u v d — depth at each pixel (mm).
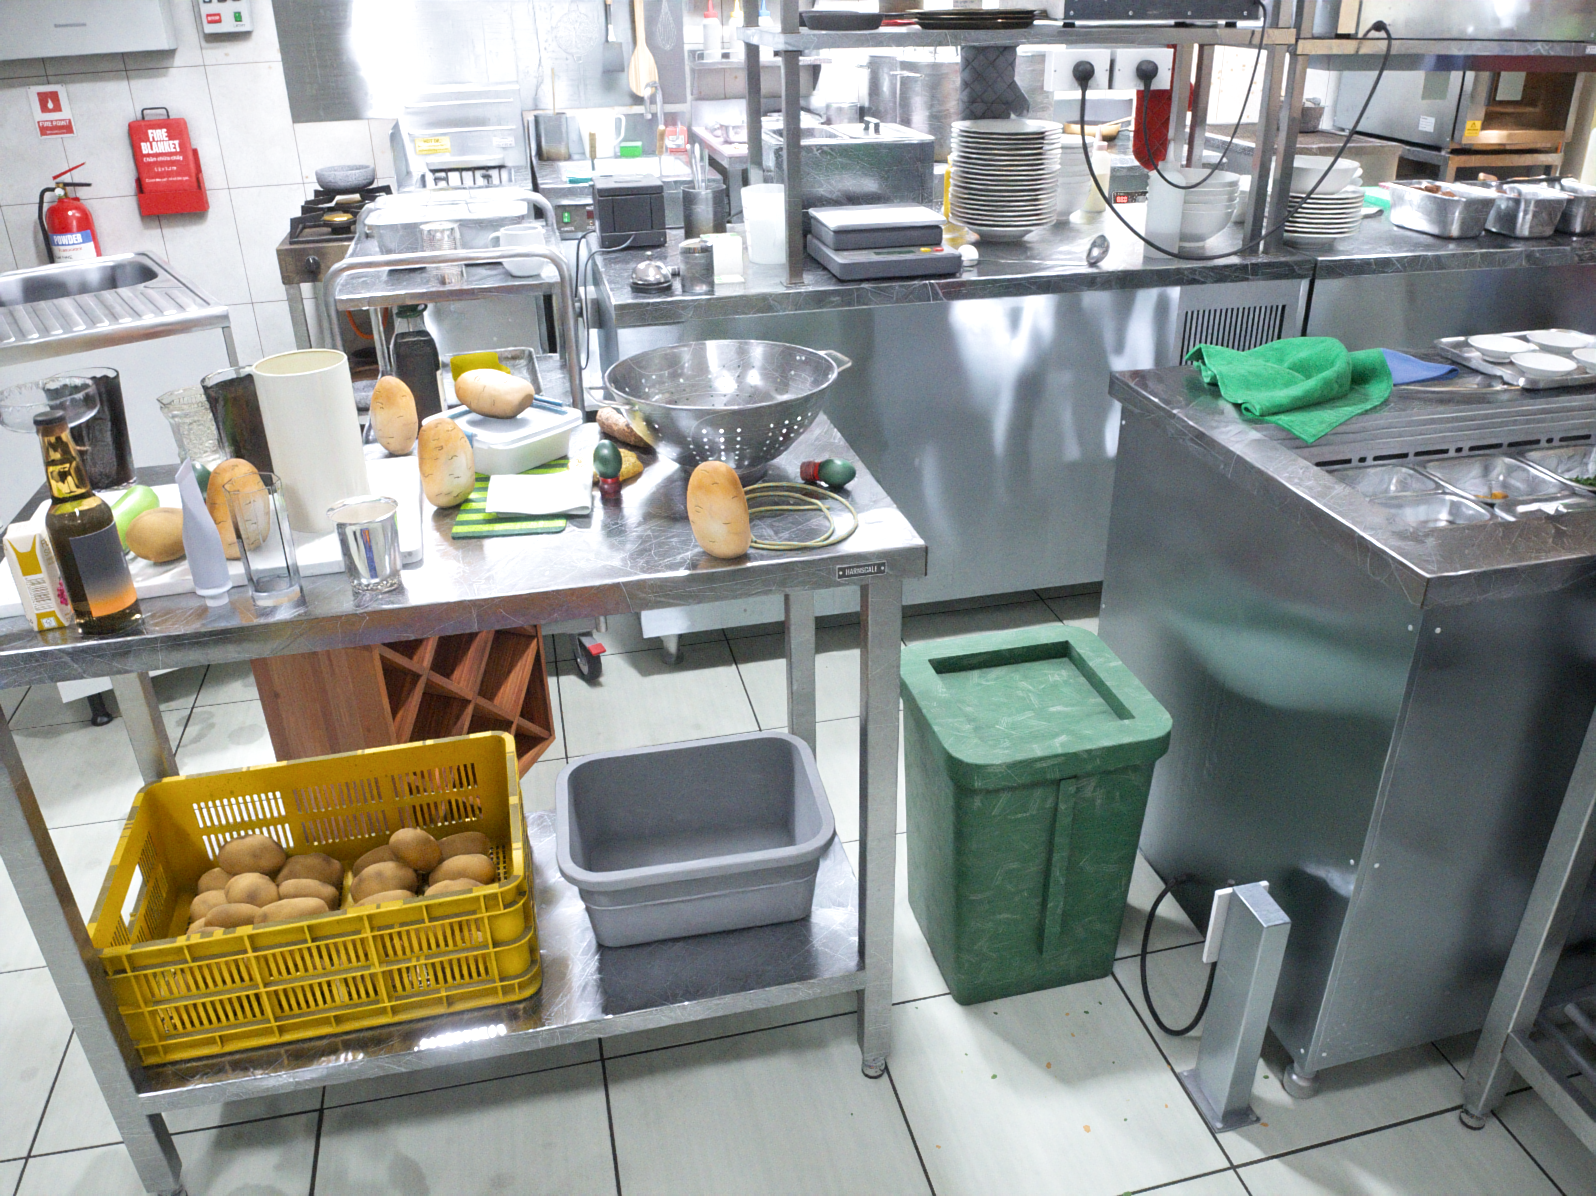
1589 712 1413
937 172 3897
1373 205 3236
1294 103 2500
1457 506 1615
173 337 2354
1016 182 2669
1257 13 2428
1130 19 2376
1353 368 1790
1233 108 4834
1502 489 1753
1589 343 1979
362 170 3906
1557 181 3040
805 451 1591
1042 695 1809
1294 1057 1618
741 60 4169
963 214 2750
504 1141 1647
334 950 1486
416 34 4036
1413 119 4473
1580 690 1391
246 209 4155
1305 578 1475
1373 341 2766
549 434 1518
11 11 3606
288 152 4107
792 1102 1704
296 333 3679
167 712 2628
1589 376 1791
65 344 2242
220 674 2771
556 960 1651
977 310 2505
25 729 2570
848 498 1449
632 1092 1721
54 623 1180
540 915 1731
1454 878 1489
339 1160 1618
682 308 2356
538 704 2476
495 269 2467
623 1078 1744
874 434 2577
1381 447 1712
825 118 4190
